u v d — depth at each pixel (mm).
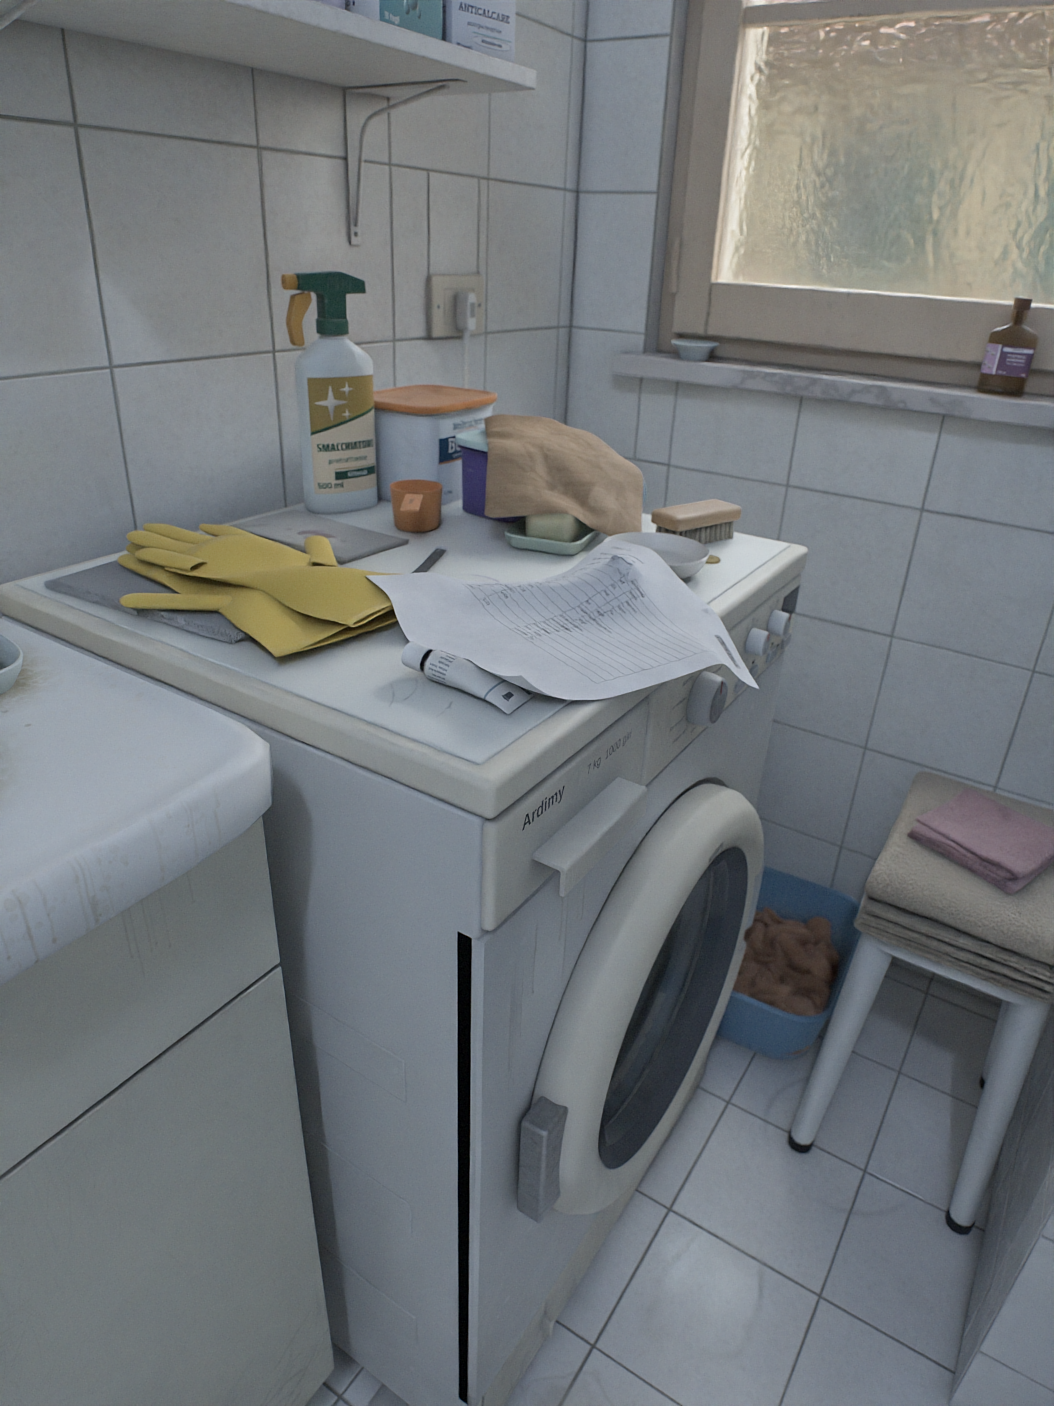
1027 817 1082
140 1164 568
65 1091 500
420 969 618
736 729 937
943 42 1108
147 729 547
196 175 854
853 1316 1049
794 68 1210
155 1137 573
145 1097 555
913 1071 1381
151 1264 604
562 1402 958
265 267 952
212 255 895
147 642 667
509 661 654
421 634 687
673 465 1479
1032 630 1267
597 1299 1058
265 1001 631
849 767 1503
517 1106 707
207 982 575
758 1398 967
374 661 648
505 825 542
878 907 1025
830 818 1558
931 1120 1301
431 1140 697
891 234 1222
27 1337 524
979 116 1117
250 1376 755
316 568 726
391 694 602
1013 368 1144
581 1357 999
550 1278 938
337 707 583
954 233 1181
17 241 736
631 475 964
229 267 915
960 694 1357
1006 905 978
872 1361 1003
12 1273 501
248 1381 754
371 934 636
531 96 1237
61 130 739
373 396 969
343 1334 959
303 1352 823
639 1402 960
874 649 1406
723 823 831
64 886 421
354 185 1017
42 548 833
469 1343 797
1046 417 1124
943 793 1184
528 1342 946
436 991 617
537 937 643
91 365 822
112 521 886
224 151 872
